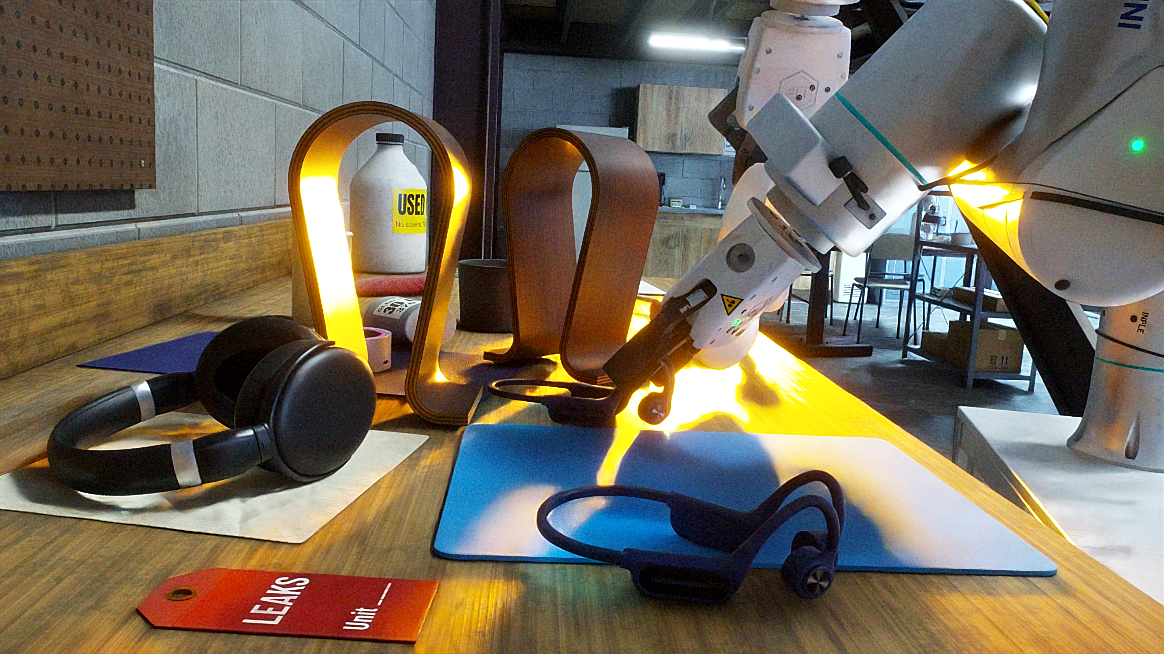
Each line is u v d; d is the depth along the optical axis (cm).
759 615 43.2
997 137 61.2
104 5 98.6
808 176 62.0
